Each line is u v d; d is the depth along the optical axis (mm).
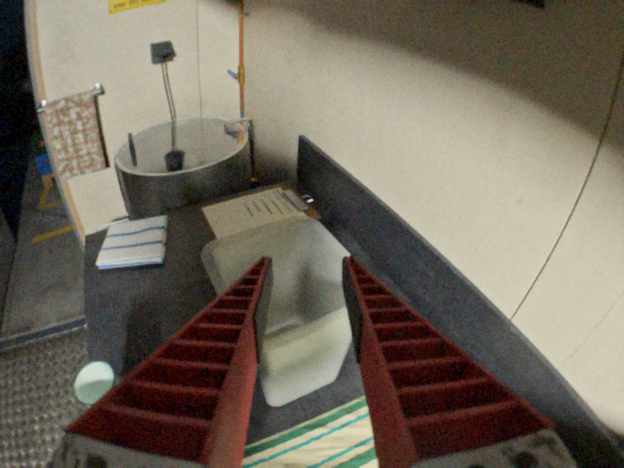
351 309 130
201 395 69
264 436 418
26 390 1156
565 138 303
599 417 296
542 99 313
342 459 396
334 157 777
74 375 1304
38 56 772
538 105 321
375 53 548
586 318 320
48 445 981
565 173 316
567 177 315
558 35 260
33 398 1137
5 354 1269
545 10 258
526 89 328
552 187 338
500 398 67
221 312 109
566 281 344
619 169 249
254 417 439
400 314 110
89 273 620
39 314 1535
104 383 358
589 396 316
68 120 924
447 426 61
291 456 396
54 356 1355
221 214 794
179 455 62
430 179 529
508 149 382
